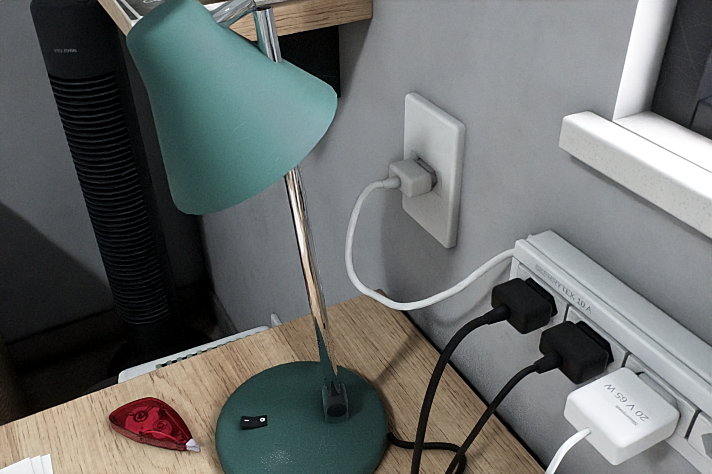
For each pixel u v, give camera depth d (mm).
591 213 450
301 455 558
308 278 497
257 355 681
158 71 373
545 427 574
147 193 1381
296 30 599
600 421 370
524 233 521
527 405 589
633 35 381
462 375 681
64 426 614
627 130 402
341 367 643
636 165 375
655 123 405
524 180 502
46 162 1473
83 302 1695
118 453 589
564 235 480
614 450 364
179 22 365
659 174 363
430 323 710
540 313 446
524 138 488
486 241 571
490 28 486
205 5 558
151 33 364
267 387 620
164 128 392
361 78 686
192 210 405
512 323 456
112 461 582
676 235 393
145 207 1392
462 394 635
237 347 690
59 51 1163
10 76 1352
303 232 472
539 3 436
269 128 381
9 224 1505
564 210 472
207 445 594
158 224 1443
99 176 1304
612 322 413
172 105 380
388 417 615
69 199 1541
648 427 367
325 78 722
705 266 381
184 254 1764
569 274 449
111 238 1398
